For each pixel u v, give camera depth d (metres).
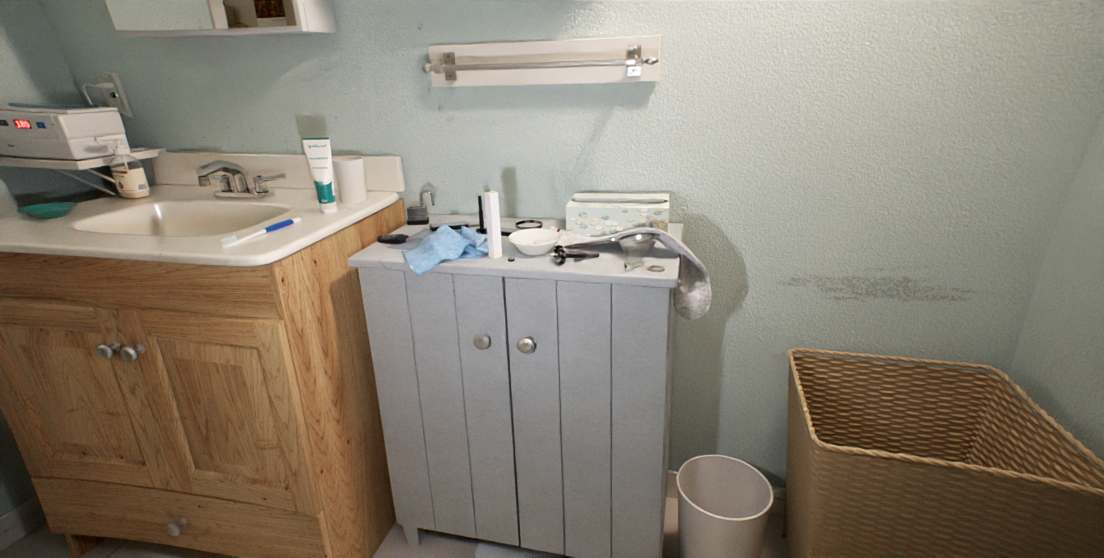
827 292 1.309
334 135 1.486
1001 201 1.164
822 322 1.335
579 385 1.153
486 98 1.350
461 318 1.169
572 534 1.294
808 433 1.077
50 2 1.559
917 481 0.994
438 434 1.293
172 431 1.249
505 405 1.218
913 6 1.089
